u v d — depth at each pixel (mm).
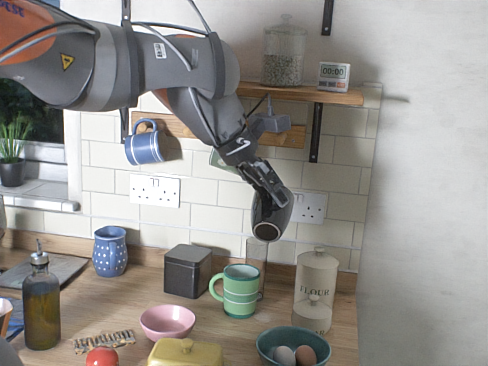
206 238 1480
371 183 1364
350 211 1384
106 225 1528
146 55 775
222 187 1433
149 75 780
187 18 1343
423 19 1242
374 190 1367
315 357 1055
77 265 1461
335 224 1401
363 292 1445
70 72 704
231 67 861
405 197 1357
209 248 1486
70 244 1554
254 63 1341
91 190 1508
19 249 1587
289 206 1015
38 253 1057
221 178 1427
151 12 1356
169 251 1374
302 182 1388
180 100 872
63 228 1557
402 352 1469
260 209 991
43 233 1564
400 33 1259
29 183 1675
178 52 789
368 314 1458
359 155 1342
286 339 1122
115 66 748
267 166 936
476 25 1225
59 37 680
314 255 1310
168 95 875
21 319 1196
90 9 1383
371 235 1399
